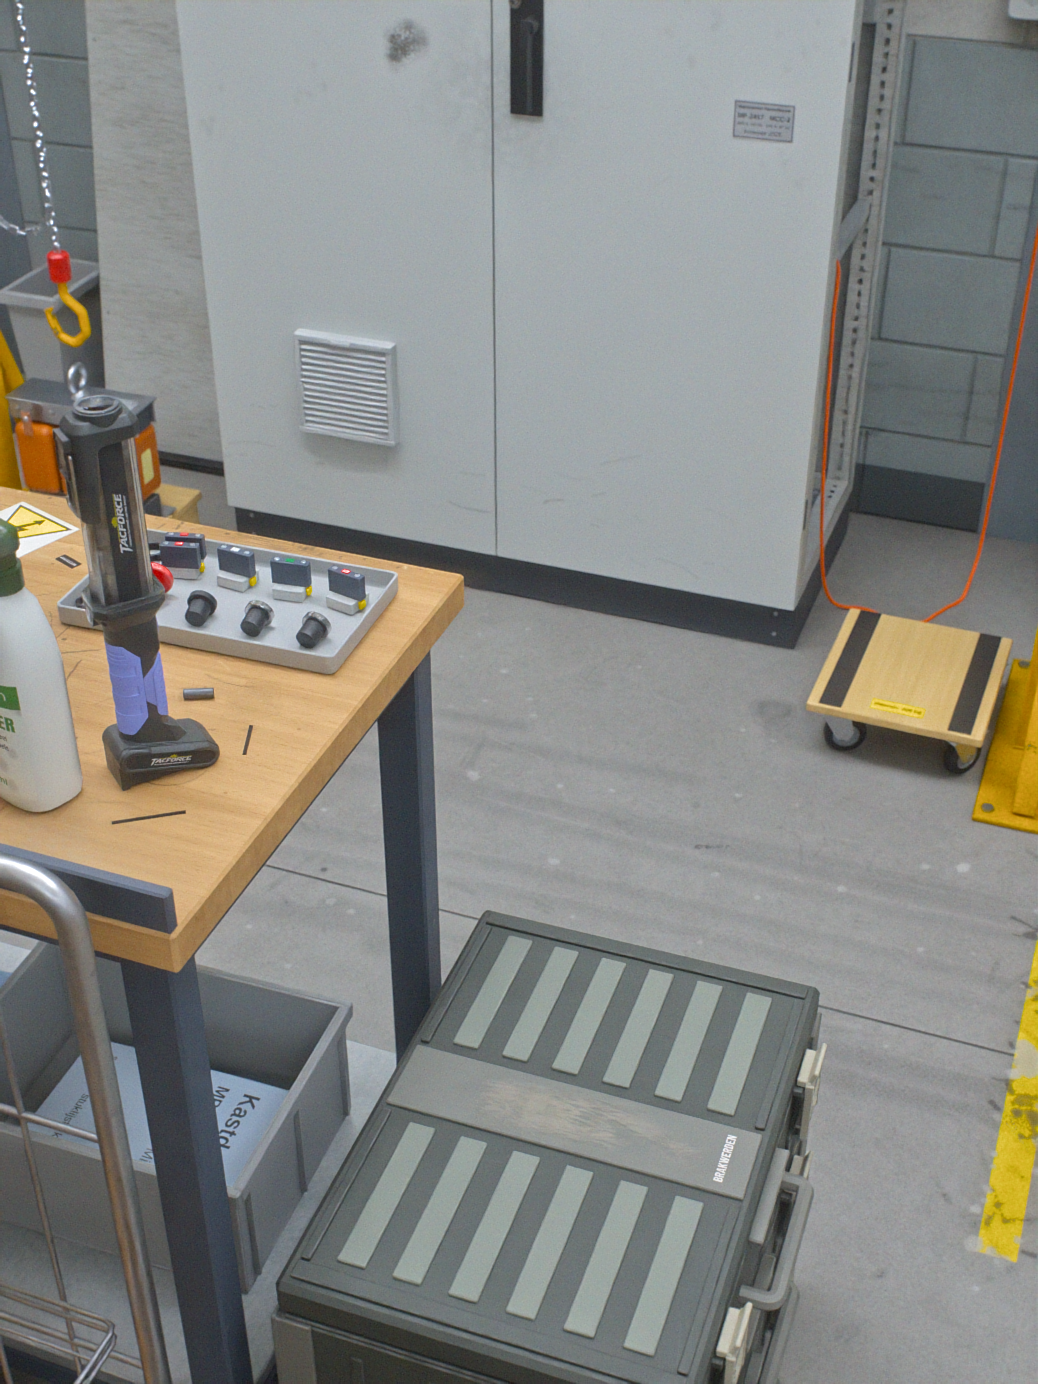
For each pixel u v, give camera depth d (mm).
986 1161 2325
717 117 2852
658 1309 1554
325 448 3481
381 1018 2549
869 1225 2239
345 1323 1576
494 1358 1527
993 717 3180
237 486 3611
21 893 1401
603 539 3358
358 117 3080
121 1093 2053
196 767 1536
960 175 3374
